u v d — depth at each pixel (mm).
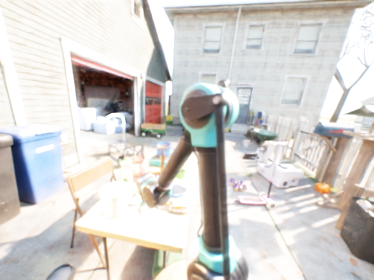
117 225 764
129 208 888
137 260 1257
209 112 250
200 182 351
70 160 2733
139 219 803
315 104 7138
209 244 353
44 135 1700
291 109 7398
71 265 1137
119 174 2640
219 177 237
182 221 819
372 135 1738
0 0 1640
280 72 7076
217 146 231
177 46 7674
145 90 5799
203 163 330
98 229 739
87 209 1195
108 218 799
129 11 3980
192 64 7761
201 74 7818
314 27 6503
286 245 1492
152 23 5285
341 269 1300
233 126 7578
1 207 1446
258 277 1194
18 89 1862
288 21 6521
